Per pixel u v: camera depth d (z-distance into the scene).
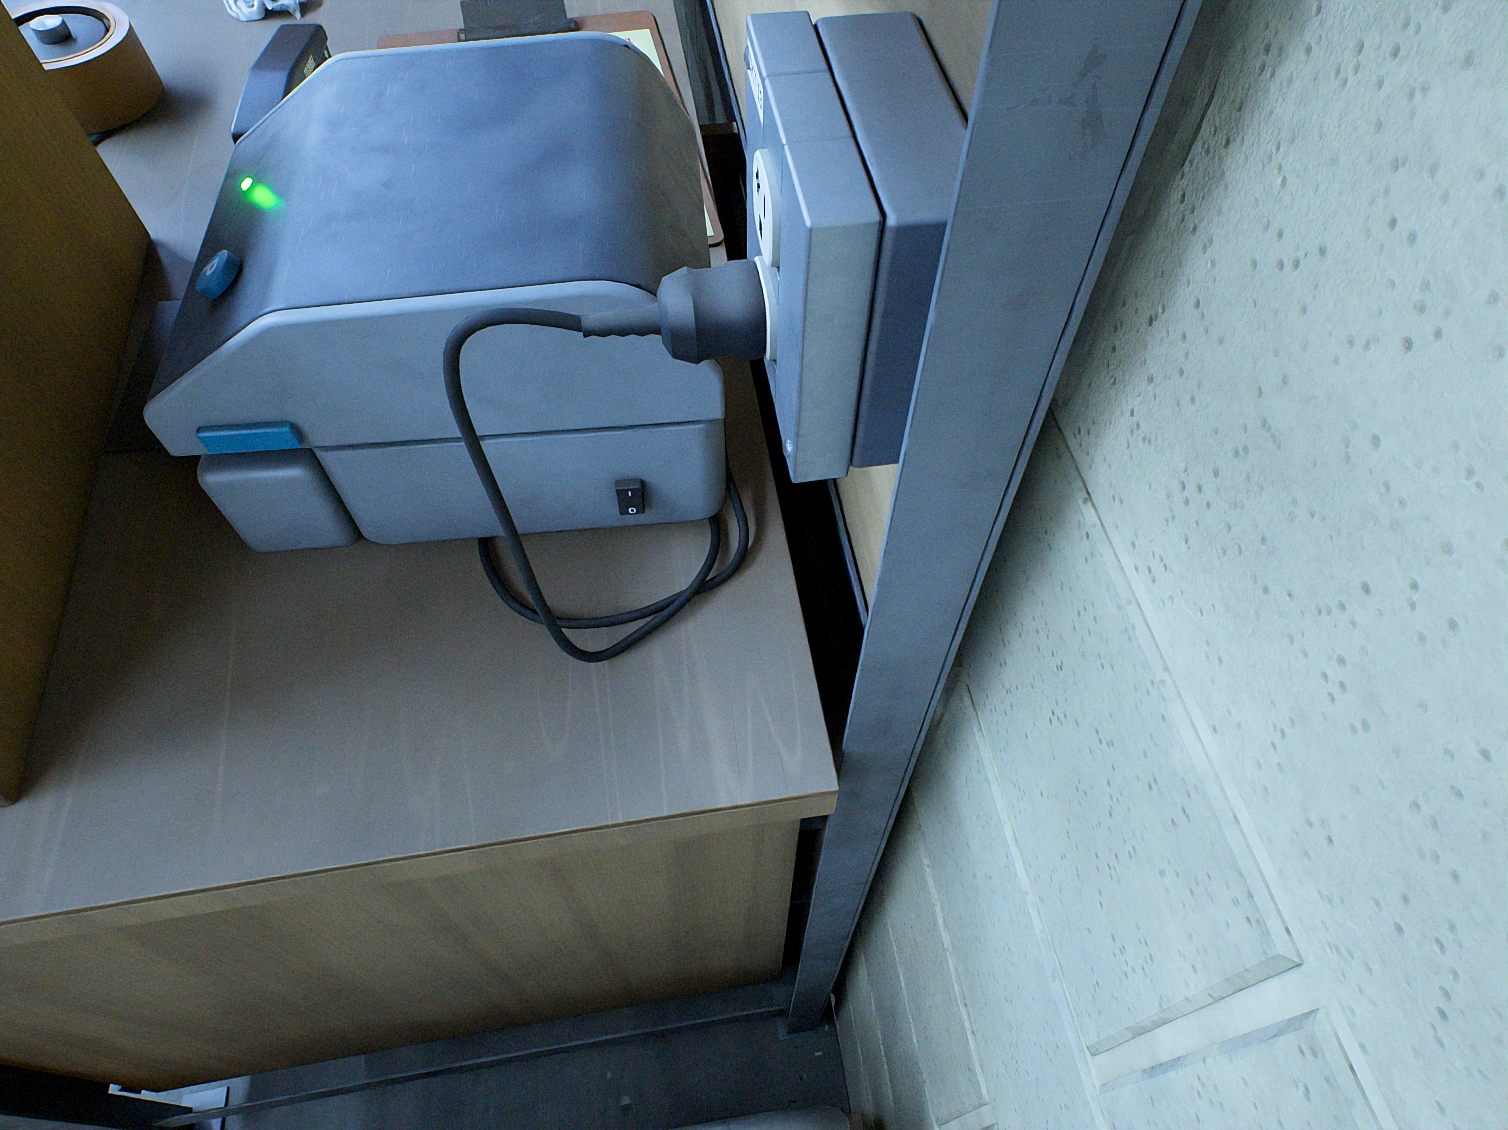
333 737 0.448
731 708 0.458
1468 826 0.172
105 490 0.530
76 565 0.502
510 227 0.401
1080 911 0.357
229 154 0.708
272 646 0.476
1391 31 0.168
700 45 1.378
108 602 0.489
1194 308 0.234
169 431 0.417
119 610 0.487
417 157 0.432
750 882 0.729
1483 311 0.156
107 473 0.537
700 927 0.817
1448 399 0.165
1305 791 0.215
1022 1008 0.442
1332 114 0.183
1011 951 0.447
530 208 0.408
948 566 0.328
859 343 0.273
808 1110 0.618
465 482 0.464
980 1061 0.539
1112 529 0.300
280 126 0.482
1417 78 0.164
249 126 0.636
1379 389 0.179
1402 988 0.194
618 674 0.468
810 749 0.447
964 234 0.212
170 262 0.639
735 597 0.494
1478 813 0.170
